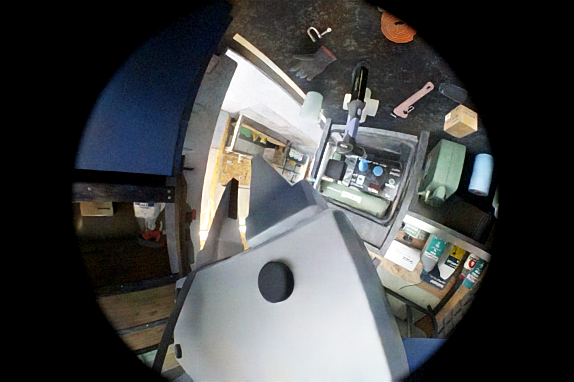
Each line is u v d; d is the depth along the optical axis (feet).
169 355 1.485
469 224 1.767
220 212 0.227
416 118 1.304
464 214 1.892
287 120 7.736
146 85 0.497
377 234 2.100
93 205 0.698
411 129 1.611
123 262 0.879
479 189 0.900
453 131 0.836
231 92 5.279
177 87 0.661
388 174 2.105
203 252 0.188
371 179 2.329
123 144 0.545
